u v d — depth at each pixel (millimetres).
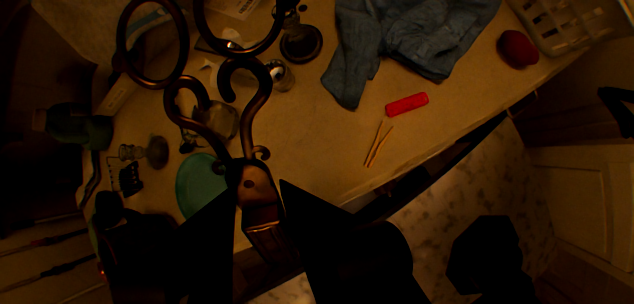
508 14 257
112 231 250
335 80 313
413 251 420
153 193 406
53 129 241
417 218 416
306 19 330
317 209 78
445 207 405
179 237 62
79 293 397
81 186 441
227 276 77
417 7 227
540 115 575
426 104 305
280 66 312
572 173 346
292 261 1309
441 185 405
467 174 393
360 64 276
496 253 311
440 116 302
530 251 361
